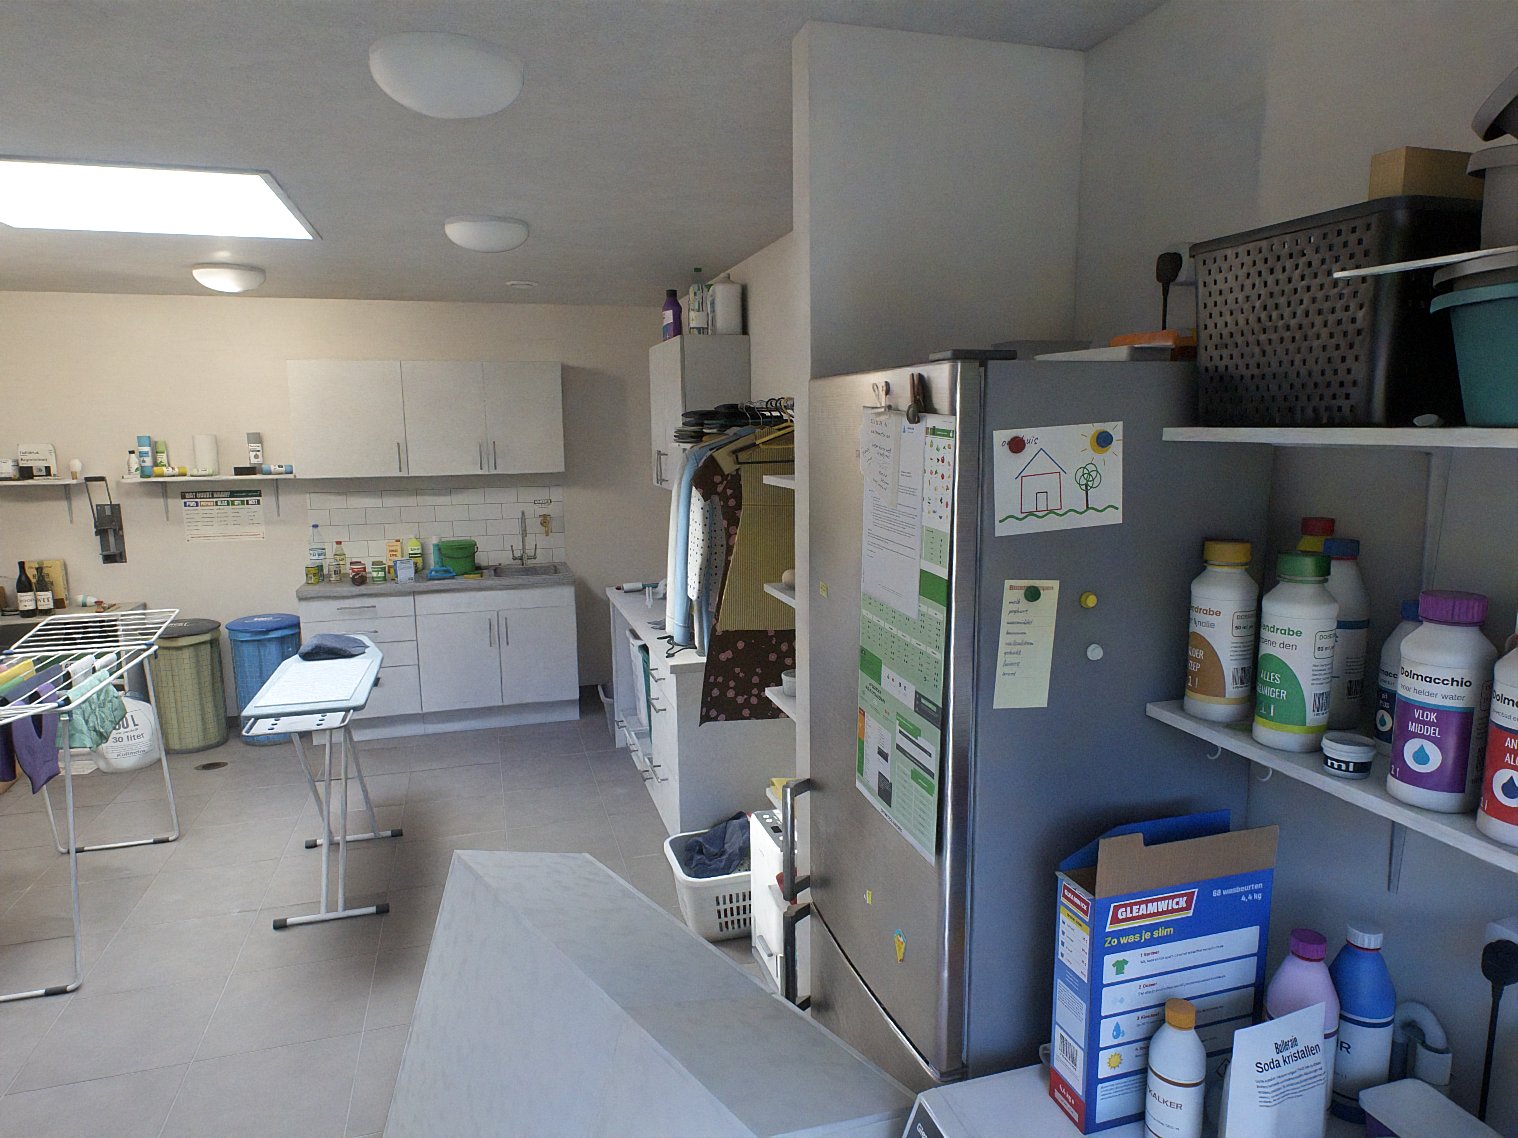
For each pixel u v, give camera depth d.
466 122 2.366
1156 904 1.236
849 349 1.904
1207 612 1.326
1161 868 1.229
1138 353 1.494
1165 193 1.756
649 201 3.227
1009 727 1.405
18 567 5.337
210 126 2.375
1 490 5.258
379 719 5.526
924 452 1.356
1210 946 1.274
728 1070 1.454
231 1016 2.937
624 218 3.489
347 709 3.217
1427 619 1.024
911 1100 1.499
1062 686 1.421
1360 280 1.070
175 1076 2.668
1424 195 1.021
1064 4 1.731
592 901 2.055
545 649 5.676
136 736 4.998
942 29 1.835
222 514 5.590
